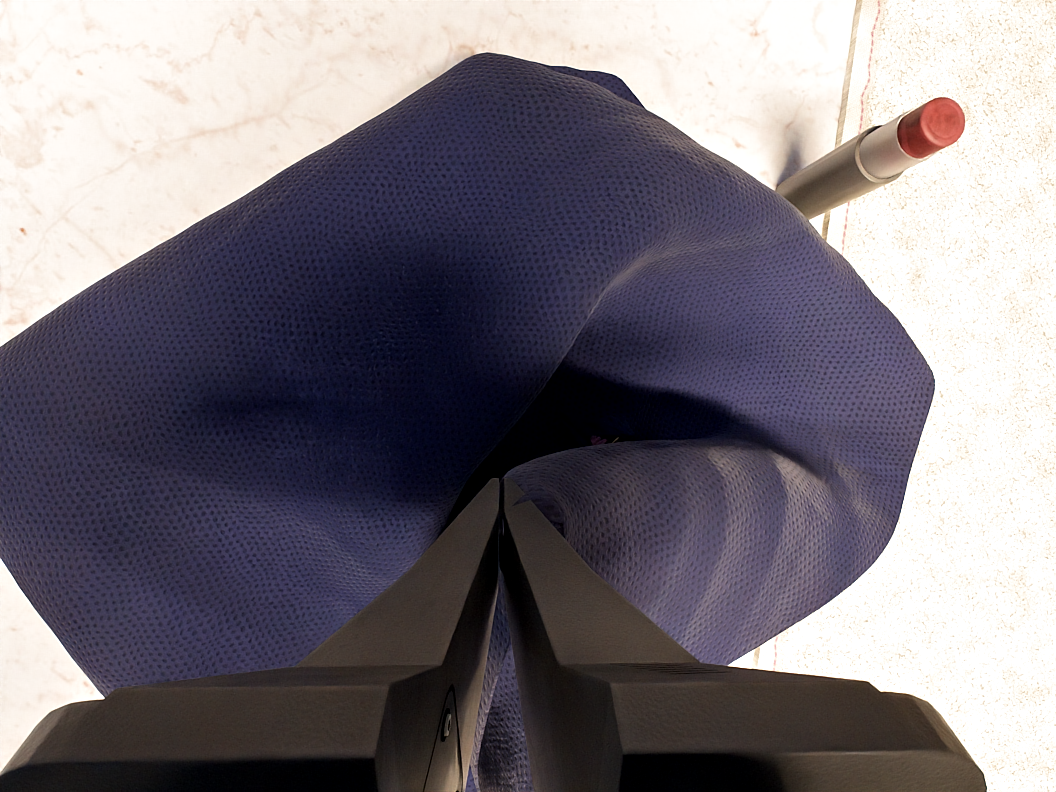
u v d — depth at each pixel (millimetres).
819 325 210
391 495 167
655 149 176
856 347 211
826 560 179
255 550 180
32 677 192
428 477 167
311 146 201
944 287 224
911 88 222
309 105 201
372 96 203
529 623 88
